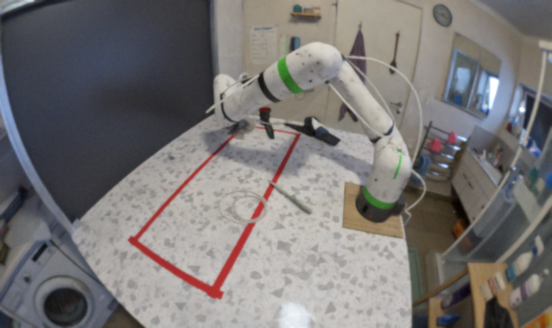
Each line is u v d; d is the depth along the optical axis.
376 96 1.547
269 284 0.421
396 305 0.331
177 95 0.976
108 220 0.523
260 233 0.557
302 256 0.491
